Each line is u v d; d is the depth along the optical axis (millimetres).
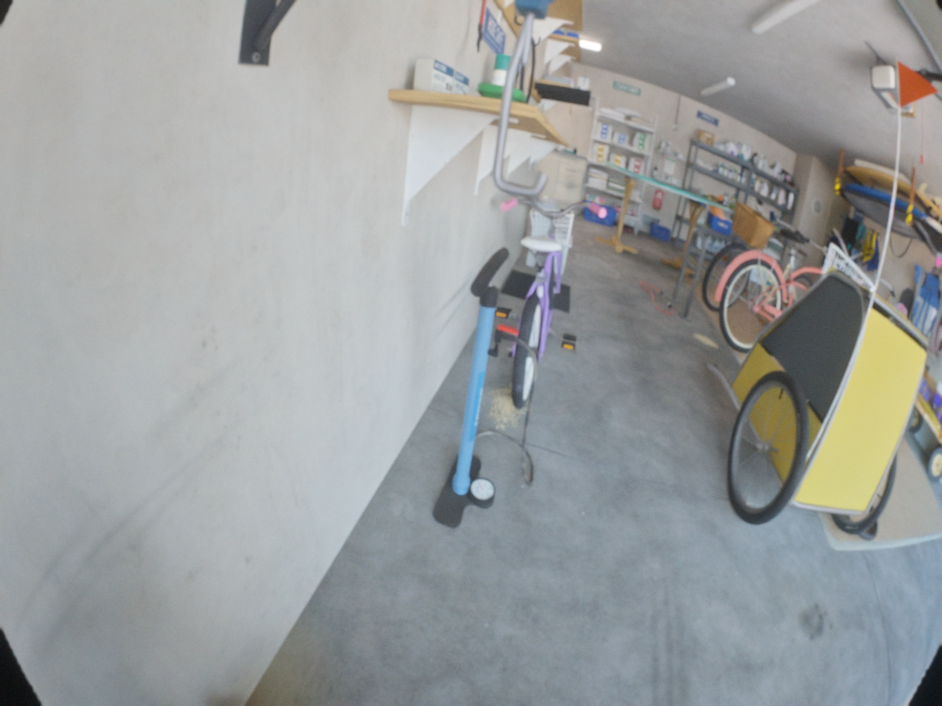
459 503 1006
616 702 553
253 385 447
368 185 638
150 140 215
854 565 686
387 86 601
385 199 715
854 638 417
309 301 546
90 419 190
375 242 719
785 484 781
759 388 1084
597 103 5372
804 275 2645
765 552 872
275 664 521
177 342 304
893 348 554
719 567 852
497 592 797
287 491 564
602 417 1466
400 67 622
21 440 94
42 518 106
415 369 1142
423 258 1003
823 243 4413
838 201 4019
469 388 900
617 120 5619
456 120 704
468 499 1023
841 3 748
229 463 412
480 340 838
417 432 1240
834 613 559
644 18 2837
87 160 149
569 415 1450
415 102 631
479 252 1666
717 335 2523
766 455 964
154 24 166
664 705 525
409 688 565
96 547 178
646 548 932
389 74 594
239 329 403
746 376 1322
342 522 811
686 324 2582
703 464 1265
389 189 721
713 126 5139
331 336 633
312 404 610
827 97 1985
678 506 1076
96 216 175
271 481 515
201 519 357
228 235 353
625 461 1254
